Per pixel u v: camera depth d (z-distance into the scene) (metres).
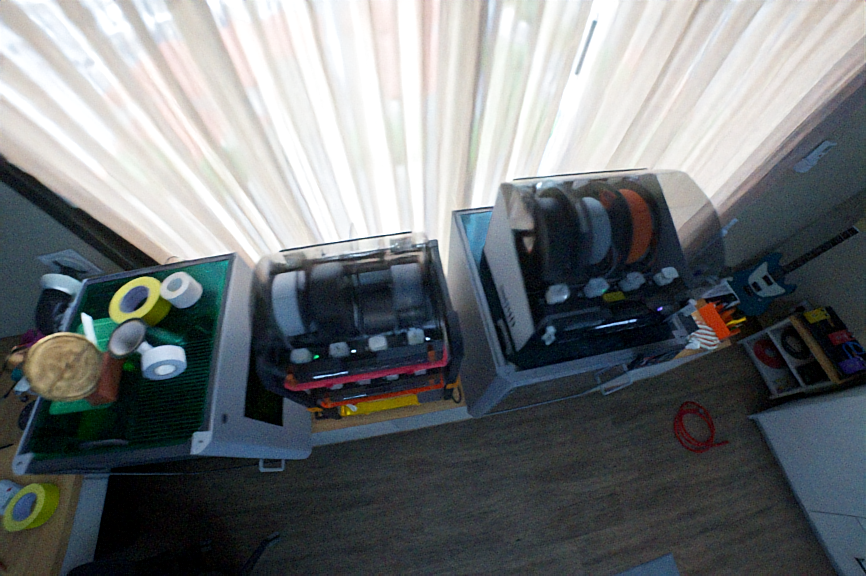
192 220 0.796
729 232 1.547
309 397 0.872
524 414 1.756
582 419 1.743
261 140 0.600
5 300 0.925
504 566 1.390
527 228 0.593
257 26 0.438
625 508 1.512
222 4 0.413
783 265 1.856
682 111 0.715
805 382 1.588
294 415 1.013
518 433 1.704
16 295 0.919
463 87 0.640
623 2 0.503
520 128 0.774
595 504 1.524
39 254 0.801
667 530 1.454
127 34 0.417
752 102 0.714
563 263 0.574
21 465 0.524
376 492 1.546
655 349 0.652
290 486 1.544
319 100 0.617
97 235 0.802
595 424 1.729
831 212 1.538
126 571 0.787
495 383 0.708
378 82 0.566
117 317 0.649
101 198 0.630
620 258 0.590
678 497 1.531
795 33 0.561
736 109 0.731
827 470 1.306
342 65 0.509
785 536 1.412
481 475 1.596
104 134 0.533
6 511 0.770
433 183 0.801
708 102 0.763
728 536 1.426
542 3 0.474
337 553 1.402
